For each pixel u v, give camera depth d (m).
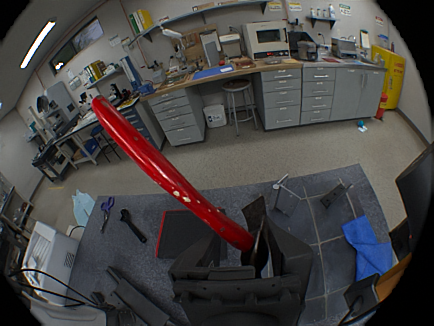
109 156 2.776
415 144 0.825
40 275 0.294
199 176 1.796
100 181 2.298
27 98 2.224
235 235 0.134
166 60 1.986
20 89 1.834
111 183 2.172
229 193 0.531
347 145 1.412
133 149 0.133
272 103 1.609
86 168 2.780
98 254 0.468
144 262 0.422
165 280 0.368
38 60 1.540
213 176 1.739
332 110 1.527
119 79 2.185
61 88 2.064
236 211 0.476
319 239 0.324
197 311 0.070
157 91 1.598
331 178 0.432
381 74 0.952
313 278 0.258
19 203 2.339
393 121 1.272
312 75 1.292
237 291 0.069
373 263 0.182
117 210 0.610
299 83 1.390
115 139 0.136
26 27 0.507
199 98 2.248
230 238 0.134
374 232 0.244
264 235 0.147
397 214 0.633
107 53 1.848
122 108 1.748
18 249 1.133
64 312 0.093
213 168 1.821
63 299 0.299
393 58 0.791
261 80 1.458
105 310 0.182
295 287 0.060
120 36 1.677
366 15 0.791
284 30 1.165
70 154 3.107
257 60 1.530
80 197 2.155
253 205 0.189
